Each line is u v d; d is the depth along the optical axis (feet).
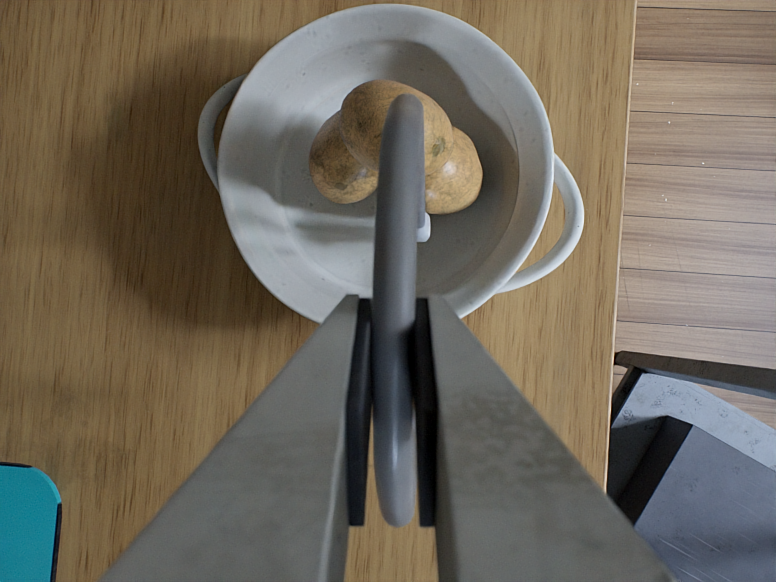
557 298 1.214
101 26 1.291
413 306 0.322
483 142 1.177
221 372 1.248
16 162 1.291
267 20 1.270
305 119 1.196
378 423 0.340
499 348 1.217
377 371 0.327
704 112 3.953
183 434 1.248
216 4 1.278
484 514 0.193
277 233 1.153
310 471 0.212
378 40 1.115
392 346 0.318
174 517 0.193
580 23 1.231
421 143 0.563
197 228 1.262
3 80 1.299
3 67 1.300
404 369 0.325
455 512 0.194
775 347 3.873
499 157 1.157
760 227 3.906
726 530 3.060
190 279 1.259
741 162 3.928
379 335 0.319
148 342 1.260
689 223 3.932
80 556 1.251
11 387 1.273
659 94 3.974
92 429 1.260
